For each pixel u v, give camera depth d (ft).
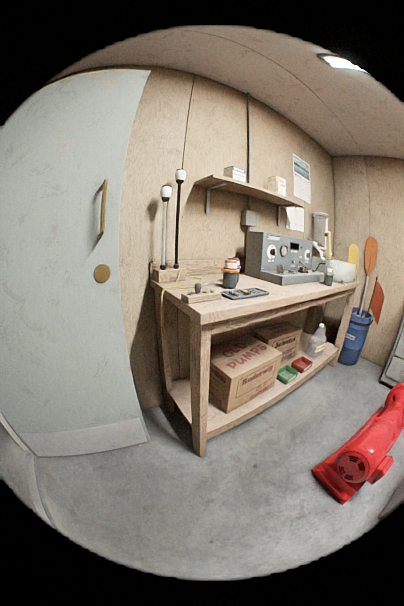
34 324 1.634
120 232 2.857
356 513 0.883
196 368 2.358
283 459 2.796
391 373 3.951
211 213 3.646
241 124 3.260
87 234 1.813
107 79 0.916
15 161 0.808
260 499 1.972
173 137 2.704
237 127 3.246
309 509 1.508
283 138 4.006
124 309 3.261
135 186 2.728
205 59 1.513
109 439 2.596
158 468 2.577
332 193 5.995
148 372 3.853
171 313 3.798
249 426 3.754
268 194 3.550
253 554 0.765
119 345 2.396
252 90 2.716
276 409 4.219
